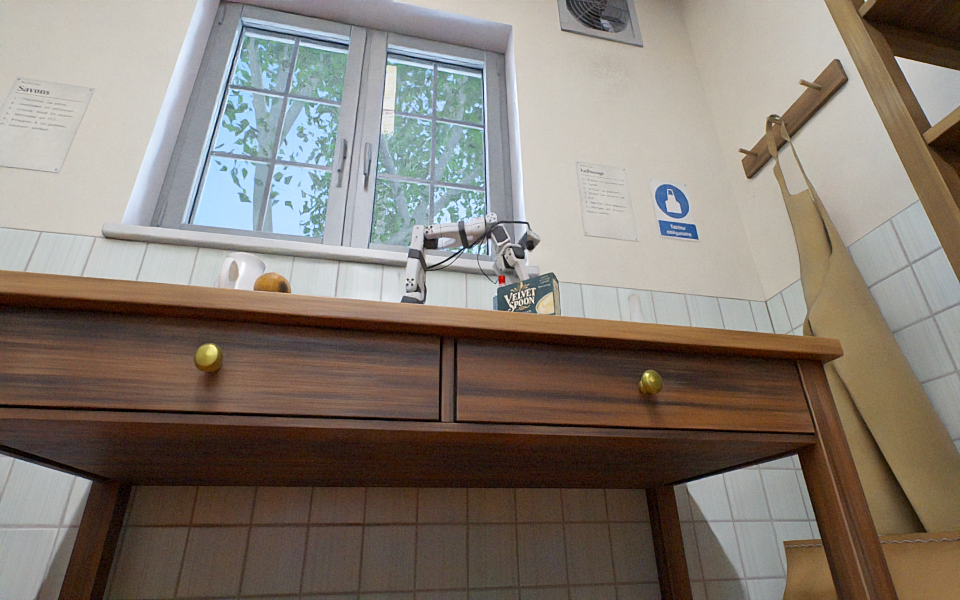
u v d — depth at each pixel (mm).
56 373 580
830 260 1332
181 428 609
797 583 1119
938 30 970
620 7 2186
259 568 1052
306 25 1883
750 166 1762
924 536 875
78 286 598
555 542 1205
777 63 1692
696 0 2195
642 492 1305
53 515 1012
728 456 865
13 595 948
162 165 1503
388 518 1146
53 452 718
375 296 1370
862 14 942
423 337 699
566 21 2061
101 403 577
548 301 780
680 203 1778
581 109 1874
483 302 1437
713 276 1672
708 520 1314
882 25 950
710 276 1669
